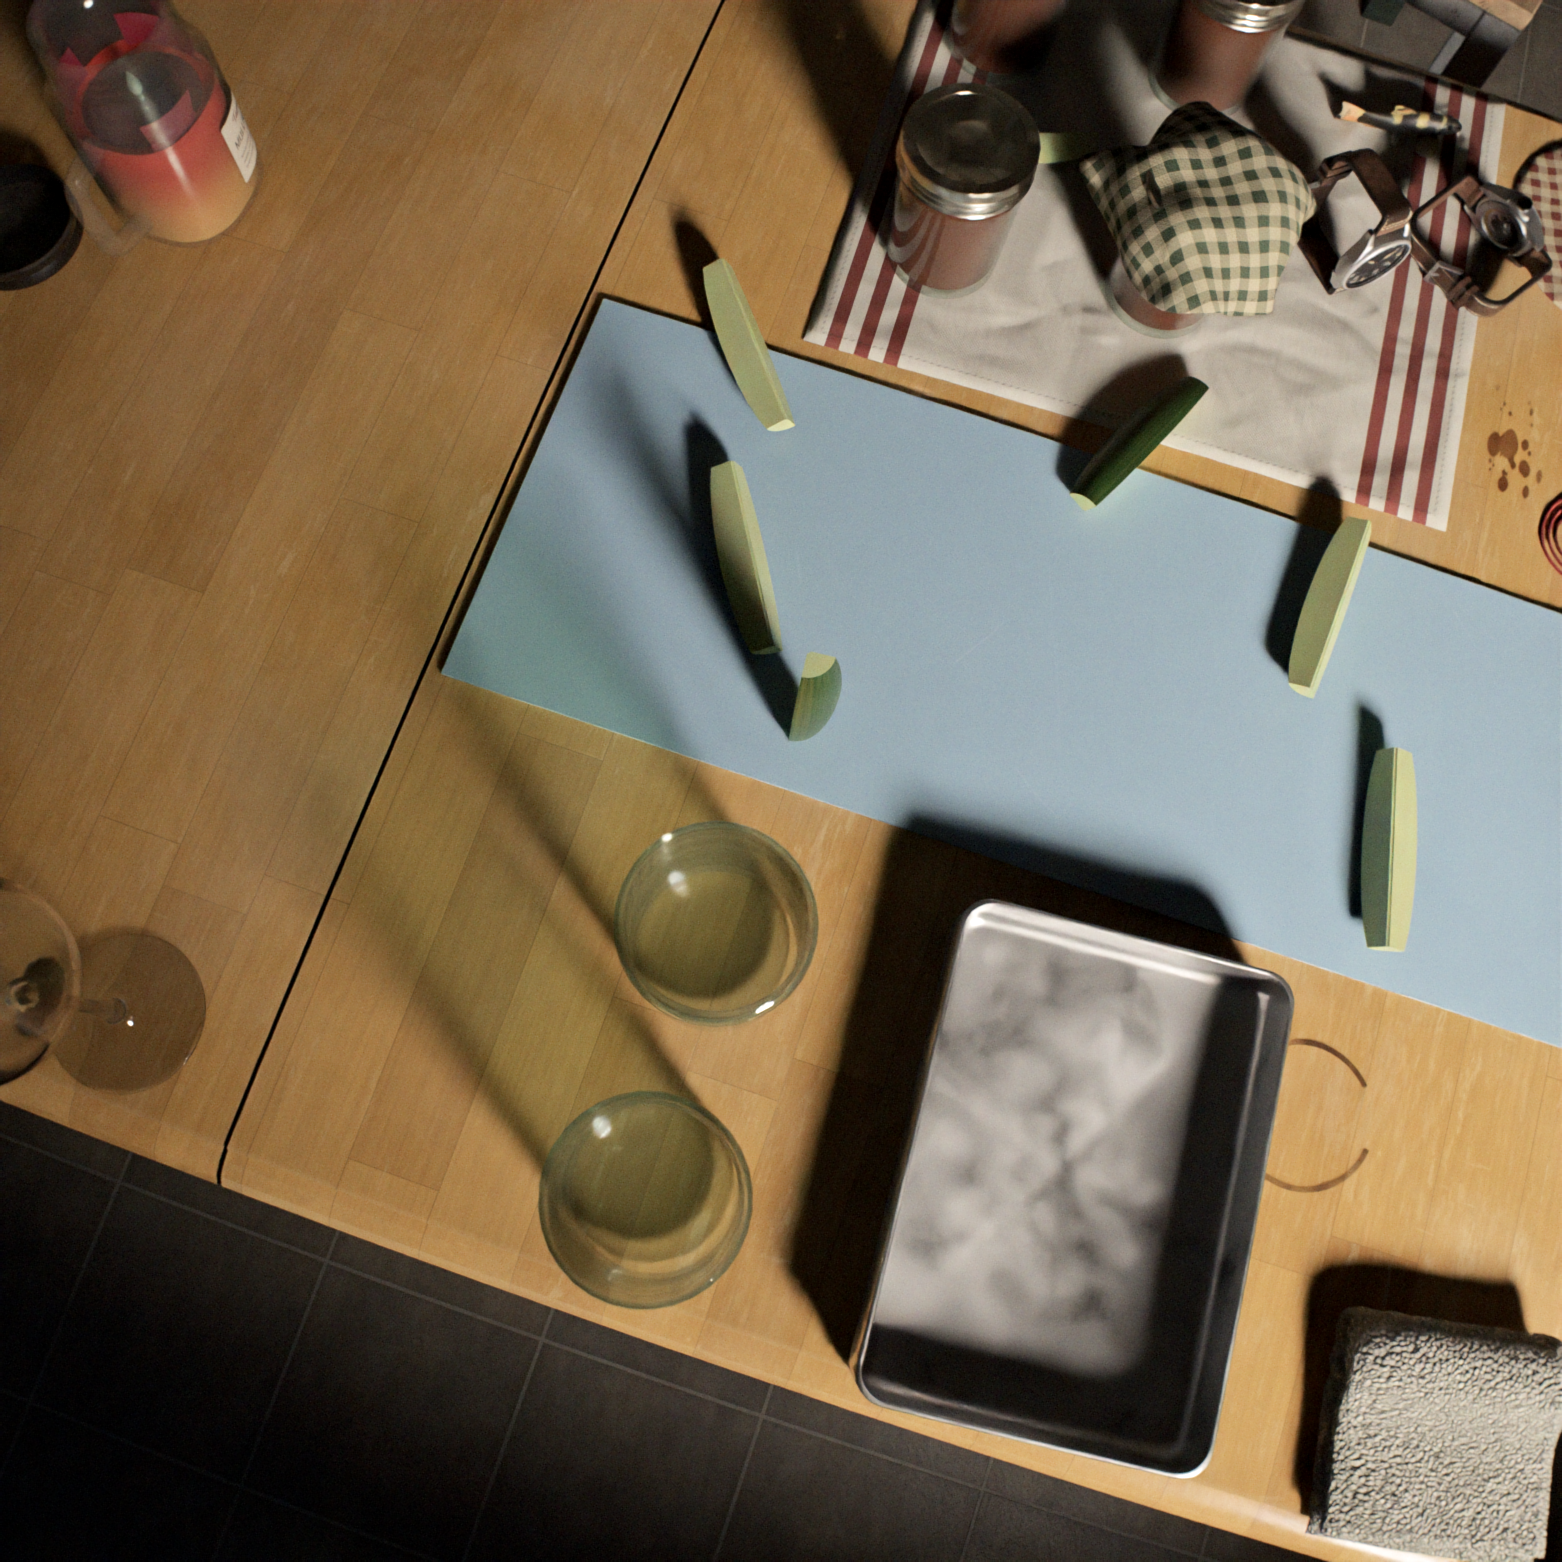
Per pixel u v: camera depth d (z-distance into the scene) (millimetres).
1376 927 673
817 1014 667
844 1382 628
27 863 669
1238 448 755
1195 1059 666
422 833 682
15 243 757
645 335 755
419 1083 651
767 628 695
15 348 741
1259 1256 646
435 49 803
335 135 785
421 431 738
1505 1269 649
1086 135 784
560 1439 1302
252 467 728
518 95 797
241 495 724
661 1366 1323
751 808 692
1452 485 756
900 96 806
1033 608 723
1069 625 721
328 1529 1271
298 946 665
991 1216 643
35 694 691
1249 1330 637
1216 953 683
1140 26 829
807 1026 665
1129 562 732
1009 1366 626
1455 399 770
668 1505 1291
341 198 774
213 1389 1298
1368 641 727
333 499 725
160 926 664
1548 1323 643
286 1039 653
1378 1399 609
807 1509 1295
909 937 679
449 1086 651
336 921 669
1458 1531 599
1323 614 712
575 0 817
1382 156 812
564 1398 1312
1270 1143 626
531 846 682
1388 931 667
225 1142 642
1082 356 765
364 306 756
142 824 676
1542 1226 655
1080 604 725
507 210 776
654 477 733
